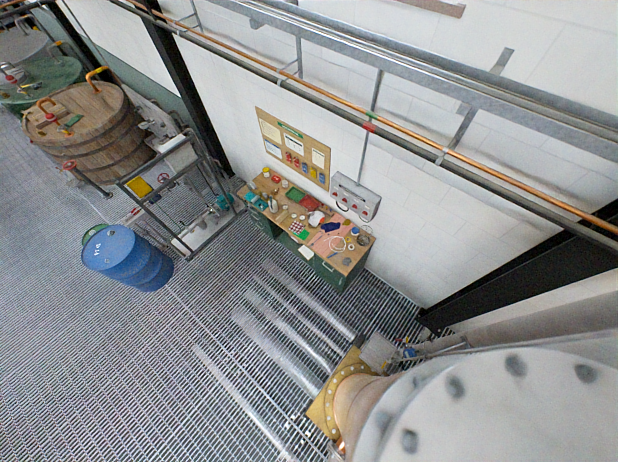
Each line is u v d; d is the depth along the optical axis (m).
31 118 3.816
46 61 4.828
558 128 0.834
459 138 1.416
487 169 1.216
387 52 1.115
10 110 4.372
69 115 3.936
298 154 2.628
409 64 1.067
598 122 0.871
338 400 2.070
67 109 4.012
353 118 1.535
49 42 5.271
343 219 2.890
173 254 4.030
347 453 0.907
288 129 2.430
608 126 0.861
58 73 4.609
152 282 3.296
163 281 3.445
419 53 1.084
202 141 3.743
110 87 4.276
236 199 4.138
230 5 1.394
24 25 6.935
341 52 1.154
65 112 3.903
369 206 2.272
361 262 3.025
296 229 2.832
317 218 2.827
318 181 2.742
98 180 4.305
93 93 4.205
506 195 1.233
